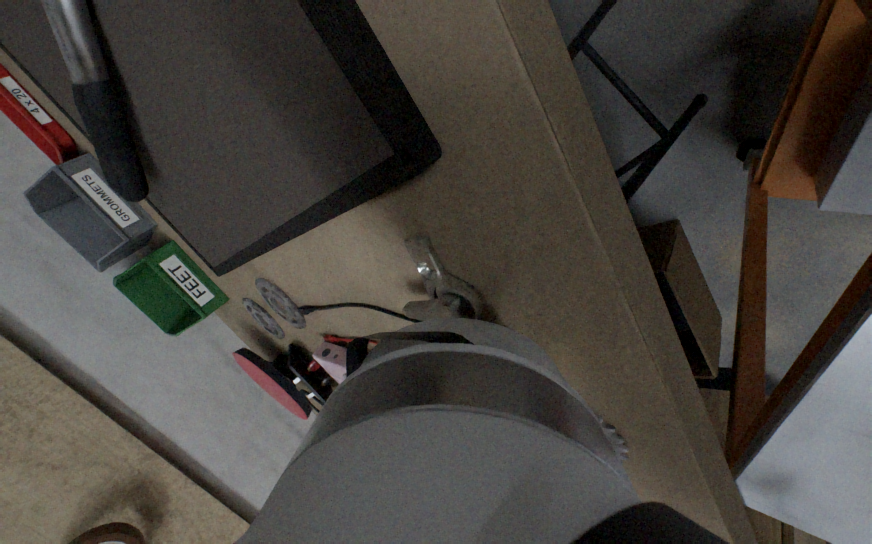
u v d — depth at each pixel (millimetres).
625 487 59
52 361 517
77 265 544
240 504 652
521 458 51
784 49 661
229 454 649
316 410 695
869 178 473
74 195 521
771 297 944
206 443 628
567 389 79
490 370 72
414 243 189
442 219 173
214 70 177
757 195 619
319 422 74
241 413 669
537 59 115
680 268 880
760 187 627
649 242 930
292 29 135
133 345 578
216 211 295
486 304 196
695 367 981
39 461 486
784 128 563
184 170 278
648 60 777
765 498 310
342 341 365
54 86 320
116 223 444
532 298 173
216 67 175
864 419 219
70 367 528
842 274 828
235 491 649
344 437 59
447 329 119
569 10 797
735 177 823
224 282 475
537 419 61
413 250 193
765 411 289
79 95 229
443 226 175
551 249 148
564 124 123
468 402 61
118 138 257
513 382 70
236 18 147
